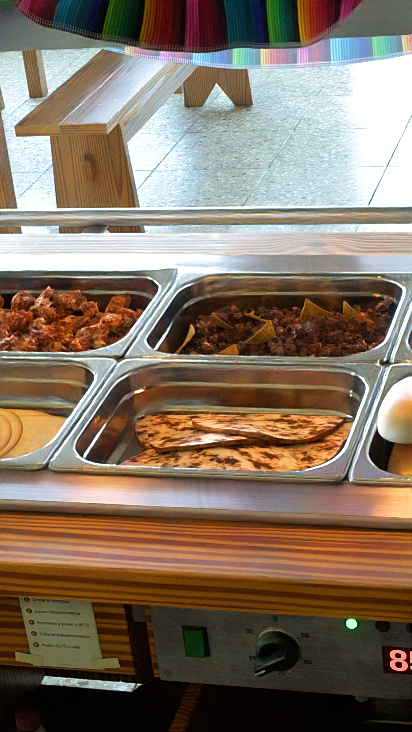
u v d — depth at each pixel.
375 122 5.611
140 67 4.908
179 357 1.898
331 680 1.555
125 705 2.317
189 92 6.010
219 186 5.186
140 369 1.884
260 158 5.395
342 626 1.522
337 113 5.755
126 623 1.608
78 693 2.669
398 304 2.025
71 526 1.608
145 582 1.525
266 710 2.090
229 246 2.252
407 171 5.114
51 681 2.874
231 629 1.560
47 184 5.400
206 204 5.046
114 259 2.224
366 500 1.567
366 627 1.515
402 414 1.643
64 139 4.676
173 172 5.366
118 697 2.648
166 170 5.394
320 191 5.037
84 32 1.530
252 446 1.750
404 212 2.534
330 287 2.078
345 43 1.900
